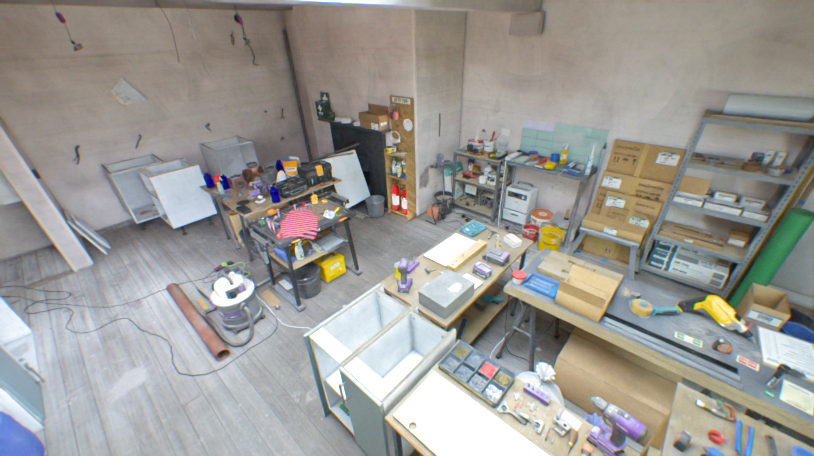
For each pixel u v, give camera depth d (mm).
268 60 5544
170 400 2424
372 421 1608
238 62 5224
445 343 1760
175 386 2522
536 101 3904
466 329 2593
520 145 4255
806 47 2450
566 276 2226
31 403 2257
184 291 3475
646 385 2031
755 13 2544
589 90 3495
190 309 3086
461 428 1401
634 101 3276
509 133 4297
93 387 2532
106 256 4086
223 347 2704
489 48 4017
